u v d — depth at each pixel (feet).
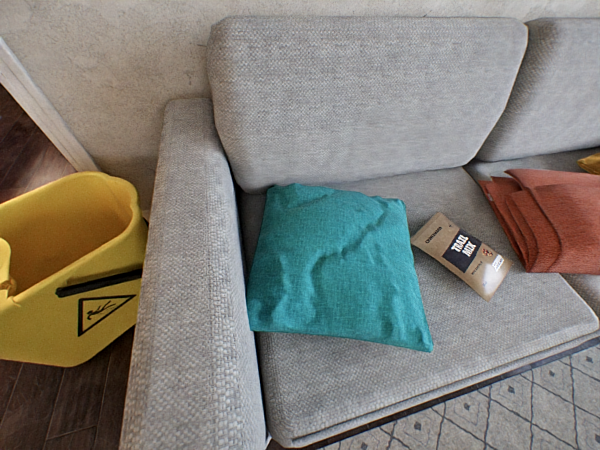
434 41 1.835
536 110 2.382
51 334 2.152
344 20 1.706
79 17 1.913
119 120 2.548
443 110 2.142
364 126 2.033
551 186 2.216
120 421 2.446
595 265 1.974
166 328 1.152
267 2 2.132
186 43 2.205
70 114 2.395
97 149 2.716
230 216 1.692
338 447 2.431
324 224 1.763
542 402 2.774
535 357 1.736
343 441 2.460
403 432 2.534
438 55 1.885
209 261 1.372
